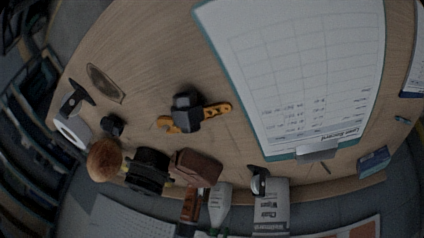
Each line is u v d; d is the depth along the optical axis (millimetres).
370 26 68
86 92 227
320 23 94
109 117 256
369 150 229
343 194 339
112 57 164
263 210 326
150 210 597
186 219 414
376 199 240
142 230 514
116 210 637
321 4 79
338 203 330
